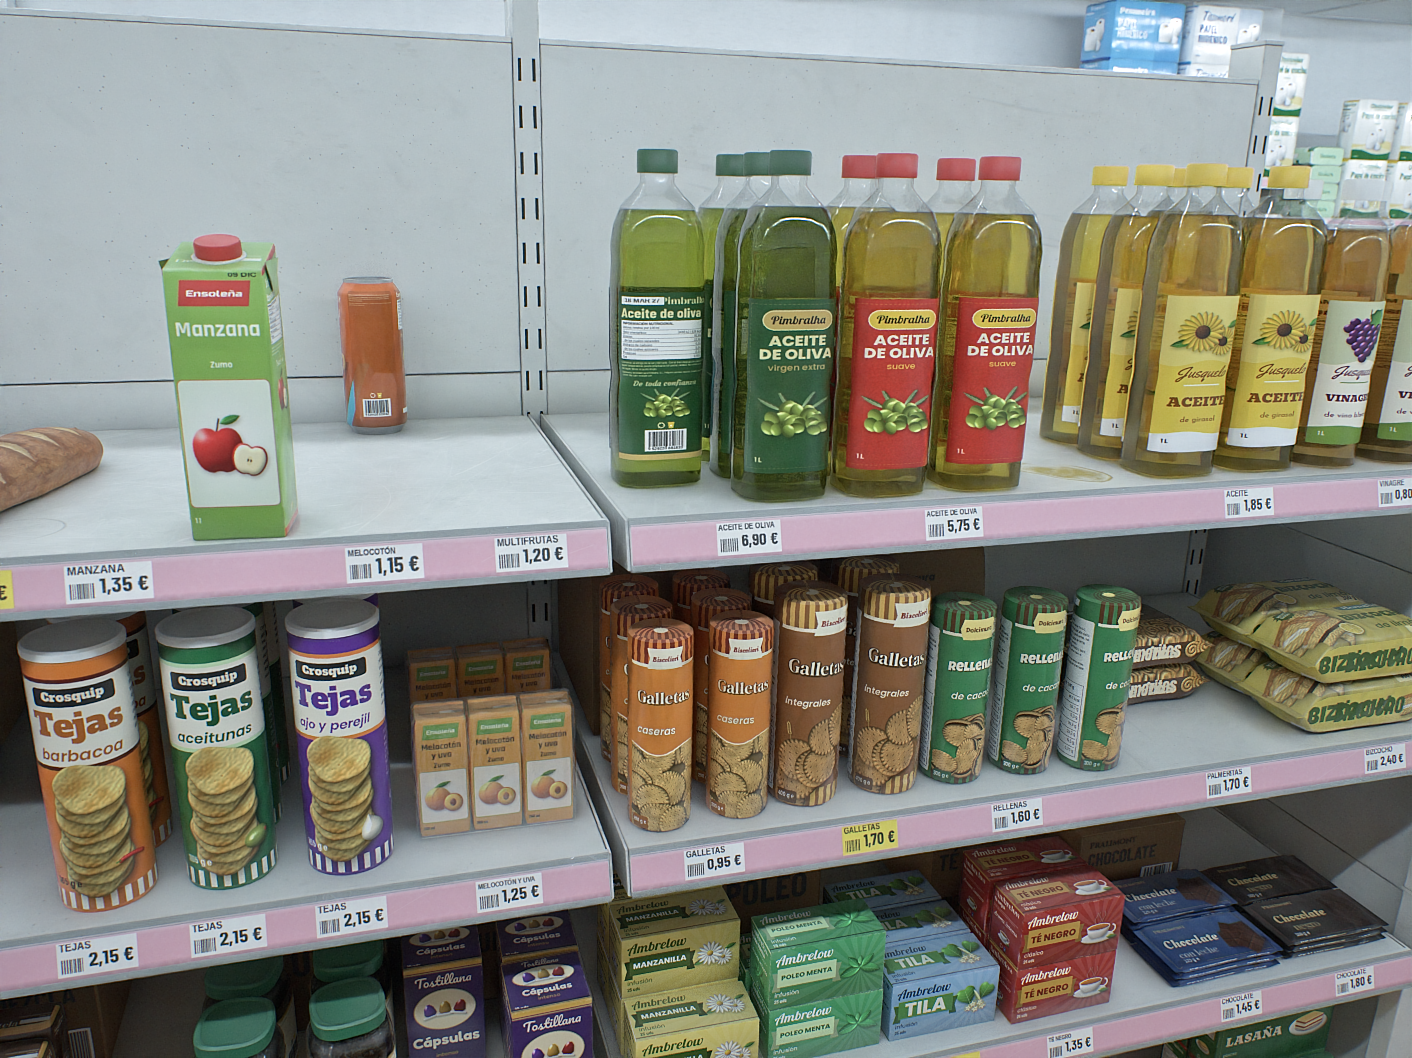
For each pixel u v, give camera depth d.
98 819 0.904
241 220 1.219
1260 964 1.347
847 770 1.167
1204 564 1.783
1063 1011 1.270
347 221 1.249
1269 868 1.504
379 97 1.223
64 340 1.202
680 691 1.021
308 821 0.977
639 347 0.998
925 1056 1.203
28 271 1.175
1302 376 1.131
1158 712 1.326
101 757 0.894
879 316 0.971
